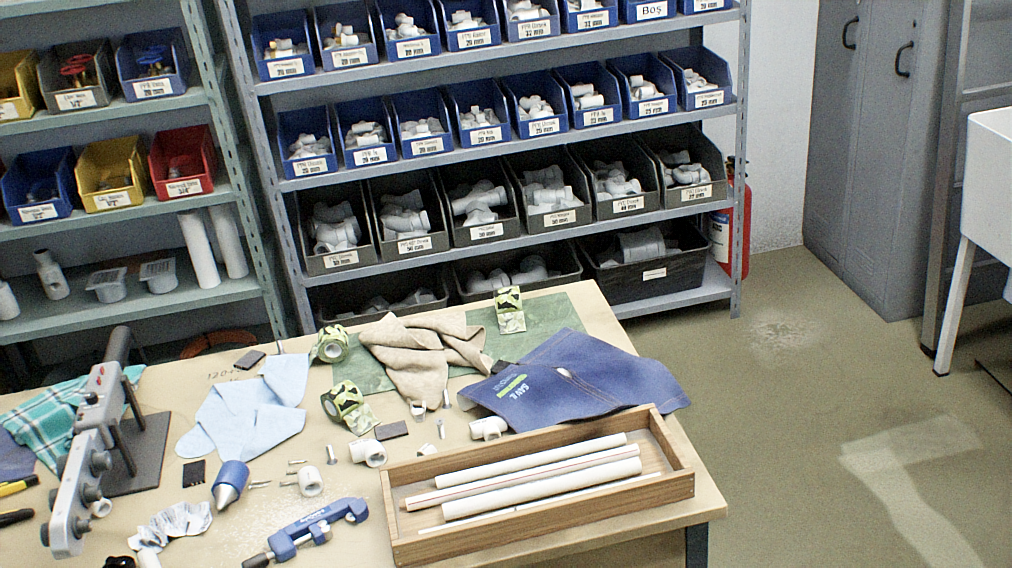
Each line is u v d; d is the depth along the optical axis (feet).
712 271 10.758
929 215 9.603
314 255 9.028
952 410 8.906
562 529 4.294
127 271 9.583
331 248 9.189
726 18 8.763
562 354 5.464
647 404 4.774
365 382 5.423
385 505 4.320
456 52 8.392
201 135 9.003
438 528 4.257
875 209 9.943
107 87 8.039
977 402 8.972
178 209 8.488
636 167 10.178
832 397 9.233
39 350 10.252
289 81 8.139
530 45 8.466
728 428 8.976
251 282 9.170
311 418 5.194
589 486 4.494
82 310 8.996
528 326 5.776
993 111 8.039
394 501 4.522
